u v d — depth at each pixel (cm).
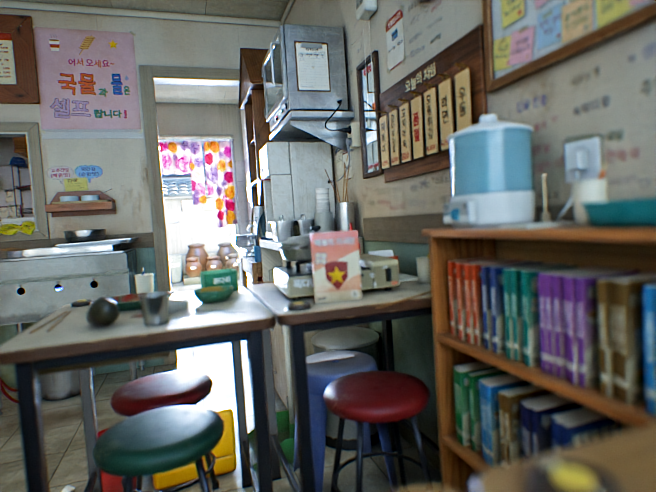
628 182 85.2
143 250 311.3
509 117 114.3
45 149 291.2
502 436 96.4
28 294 245.3
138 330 100.9
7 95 281.8
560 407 88.3
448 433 117.3
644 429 42.8
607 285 70.1
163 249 313.9
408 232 168.4
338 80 212.9
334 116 209.7
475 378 107.4
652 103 79.8
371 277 130.0
